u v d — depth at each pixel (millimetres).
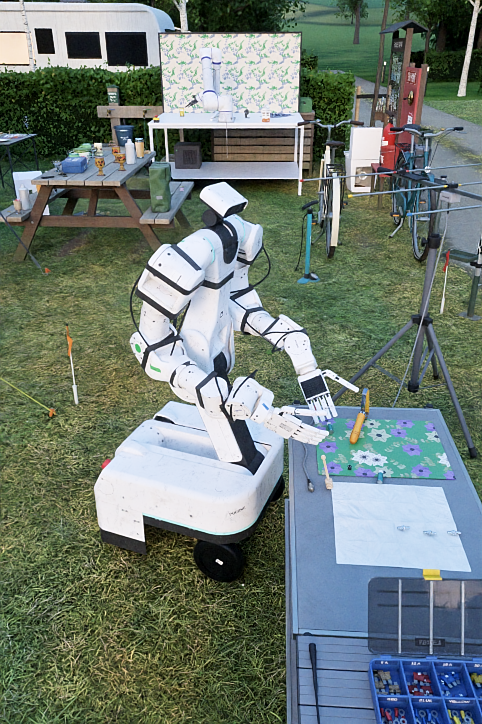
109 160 5761
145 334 1806
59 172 5201
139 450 2170
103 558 2246
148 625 1981
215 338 2031
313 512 1572
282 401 3238
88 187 5117
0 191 8024
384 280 4923
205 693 1778
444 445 1836
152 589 2095
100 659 1871
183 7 18593
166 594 2086
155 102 9327
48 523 2400
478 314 4284
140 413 3139
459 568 1402
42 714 1727
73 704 1754
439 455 1785
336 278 4971
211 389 1694
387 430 1903
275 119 7729
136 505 2102
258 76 8321
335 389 3350
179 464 2121
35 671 1847
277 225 6434
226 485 2017
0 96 9475
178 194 5832
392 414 1992
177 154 8219
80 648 1913
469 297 4577
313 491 1646
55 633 1963
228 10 30205
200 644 1921
